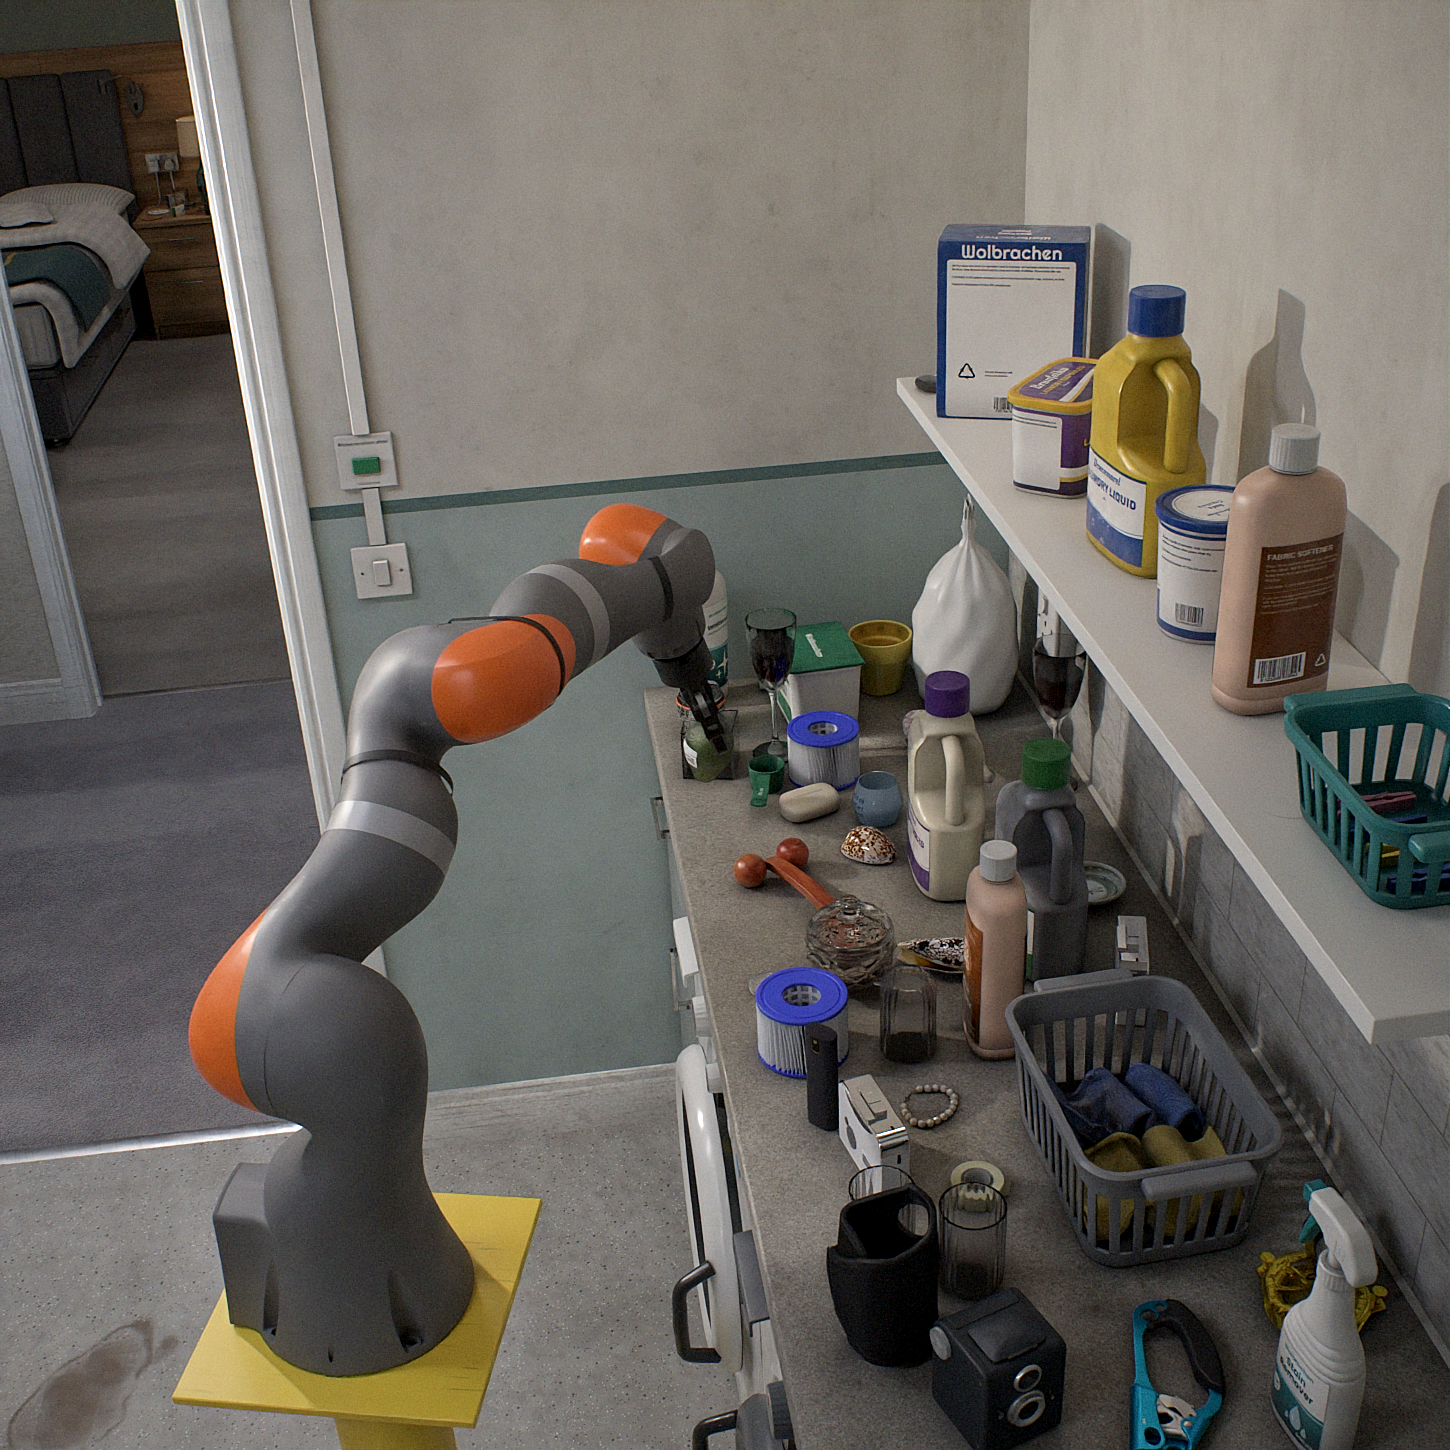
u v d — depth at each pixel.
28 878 4.134
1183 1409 1.551
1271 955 1.946
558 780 2.949
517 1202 2.071
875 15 2.453
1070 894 2.087
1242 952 2.031
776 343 2.654
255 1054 1.704
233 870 4.132
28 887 4.099
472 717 1.887
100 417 7.287
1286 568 1.502
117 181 8.254
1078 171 2.349
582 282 2.569
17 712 4.829
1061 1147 1.756
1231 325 1.901
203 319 8.279
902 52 2.482
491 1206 2.067
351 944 1.831
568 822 2.989
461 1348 1.876
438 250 2.518
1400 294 1.526
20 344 4.452
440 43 2.389
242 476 6.559
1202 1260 1.732
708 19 2.424
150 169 8.225
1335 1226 1.426
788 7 2.432
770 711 2.799
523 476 2.694
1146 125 2.084
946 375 2.304
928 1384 1.612
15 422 4.463
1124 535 1.845
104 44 8.045
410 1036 1.750
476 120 2.443
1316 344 1.701
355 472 2.639
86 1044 3.565
